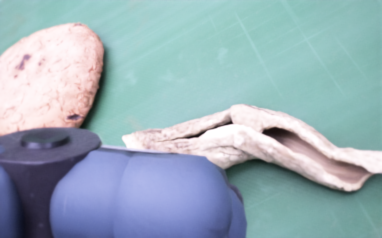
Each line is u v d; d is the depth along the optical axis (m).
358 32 0.129
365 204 0.103
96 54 0.169
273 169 0.119
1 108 0.170
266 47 0.142
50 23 0.215
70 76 0.162
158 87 0.156
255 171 0.121
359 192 0.105
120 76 0.169
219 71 0.146
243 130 0.110
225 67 0.146
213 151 0.112
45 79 0.167
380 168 0.097
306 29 0.138
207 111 0.140
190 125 0.118
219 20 0.159
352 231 0.101
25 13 0.233
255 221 0.113
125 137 0.125
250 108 0.113
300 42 0.137
